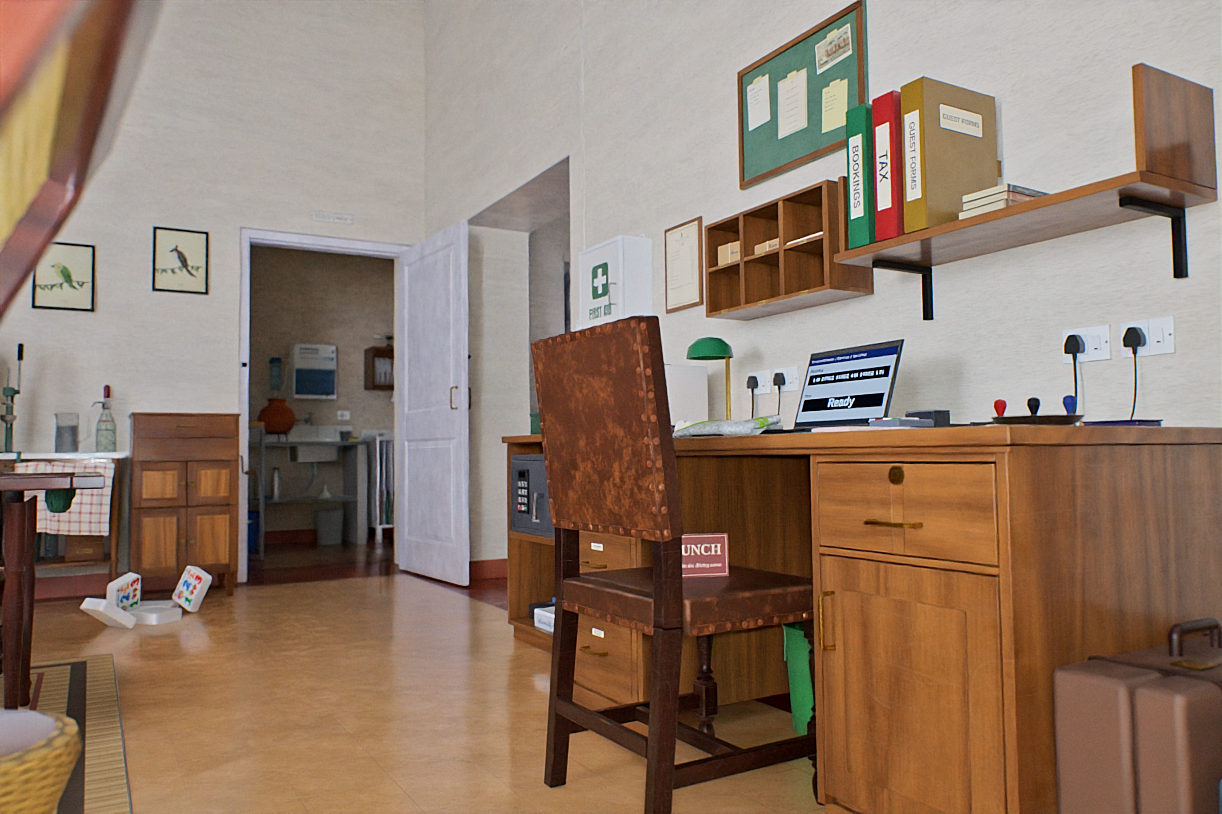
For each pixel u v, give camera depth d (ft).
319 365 25.184
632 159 11.877
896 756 5.004
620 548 7.636
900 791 4.976
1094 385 6.359
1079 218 6.054
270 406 24.011
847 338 8.447
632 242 11.276
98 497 14.468
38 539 14.577
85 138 2.241
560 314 20.860
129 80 2.163
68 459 14.551
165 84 16.878
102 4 1.591
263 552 20.953
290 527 25.283
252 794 6.315
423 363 17.864
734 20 10.019
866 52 8.259
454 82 17.833
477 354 17.491
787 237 8.447
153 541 14.769
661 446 5.416
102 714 8.277
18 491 7.146
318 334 25.930
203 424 15.270
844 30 8.465
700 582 5.917
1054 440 4.542
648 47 11.574
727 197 10.081
